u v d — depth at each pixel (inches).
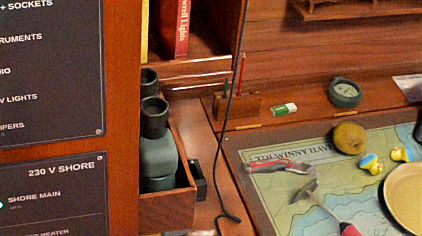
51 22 25.43
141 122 35.63
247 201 54.14
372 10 57.41
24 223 32.77
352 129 57.29
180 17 47.06
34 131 28.91
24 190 31.20
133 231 35.79
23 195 31.41
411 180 56.91
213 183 55.35
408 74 69.52
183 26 47.69
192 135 59.55
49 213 32.78
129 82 28.74
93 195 32.78
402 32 65.57
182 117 61.27
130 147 31.41
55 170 30.88
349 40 64.29
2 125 28.16
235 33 48.47
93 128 29.78
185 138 59.19
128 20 26.55
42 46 26.05
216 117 60.94
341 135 57.50
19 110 27.88
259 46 61.63
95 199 33.02
